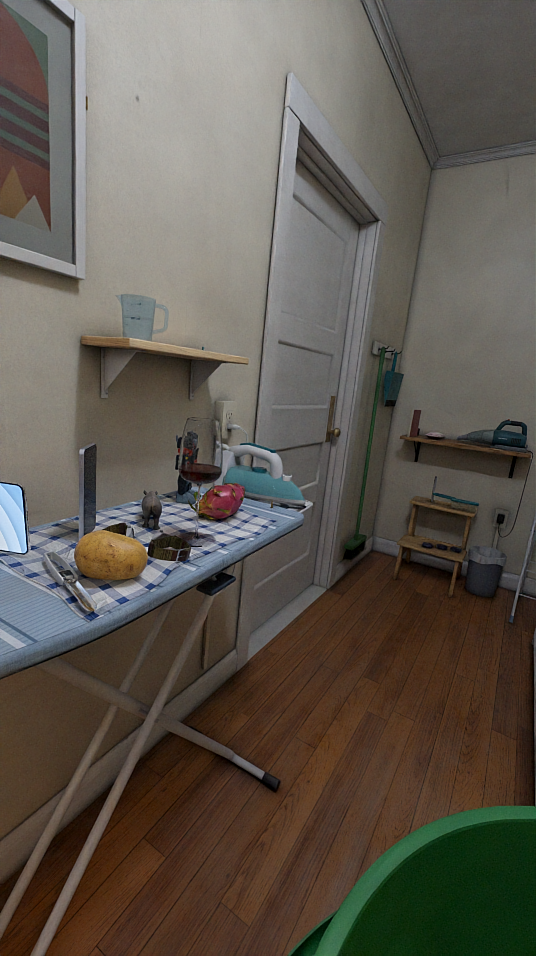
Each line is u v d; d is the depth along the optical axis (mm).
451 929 456
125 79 883
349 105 1685
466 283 2721
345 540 2740
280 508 1080
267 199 1361
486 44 1801
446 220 2731
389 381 2645
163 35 938
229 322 1320
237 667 1774
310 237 1813
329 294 2069
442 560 3022
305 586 2528
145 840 1117
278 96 1308
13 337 796
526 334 2593
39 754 1034
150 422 1125
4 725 939
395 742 1503
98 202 885
